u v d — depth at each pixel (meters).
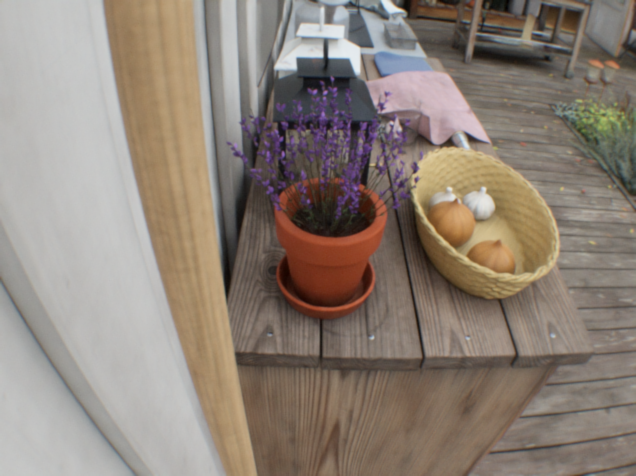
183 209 0.153
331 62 0.602
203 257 0.172
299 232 0.477
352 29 1.554
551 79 3.918
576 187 2.474
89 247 0.237
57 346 0.214
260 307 0.567
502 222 0.706
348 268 0.507
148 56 0.116
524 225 0.663
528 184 0.666
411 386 0.598
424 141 0.908
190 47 0.124
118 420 0.273
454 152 0.734
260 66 0.395
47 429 0.217
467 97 3.362
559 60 4.472
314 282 0.525
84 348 0.230
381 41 1.494
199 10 0.511
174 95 0.127
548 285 0.610
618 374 1.496
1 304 0.184
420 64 1.238
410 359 0.519
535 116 3.199
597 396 1.429
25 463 0.189
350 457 0.770
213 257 0.178
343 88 0.580
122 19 0.109
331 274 0.509
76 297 0.222
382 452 0.755
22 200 0.170
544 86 3.741
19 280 0.181
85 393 0.247
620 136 2.942
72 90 0.204
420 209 0.605
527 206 0.662
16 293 0.187
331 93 0.578
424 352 0.524
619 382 1.468
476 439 0.729
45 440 0.213
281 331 0.540
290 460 0.784
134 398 0.304
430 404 0.634
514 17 5.068
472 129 0.924
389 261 0.638
